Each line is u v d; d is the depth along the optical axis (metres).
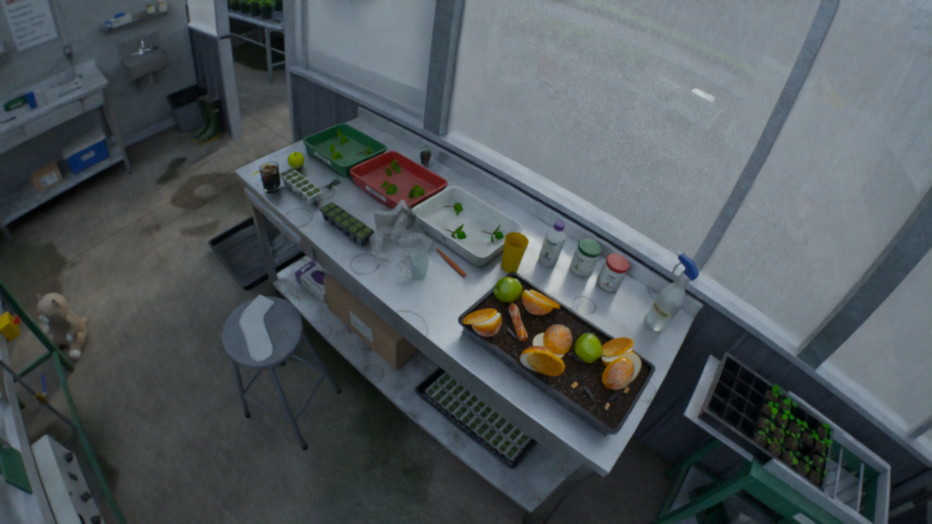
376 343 1.918
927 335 0.896
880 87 0.742
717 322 1.440
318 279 2.133
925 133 0.703
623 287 1.504
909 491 1.024
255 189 1.601
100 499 1.325
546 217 1.679
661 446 1.965
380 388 1.856
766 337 1.299
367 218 1.563
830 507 0.933
